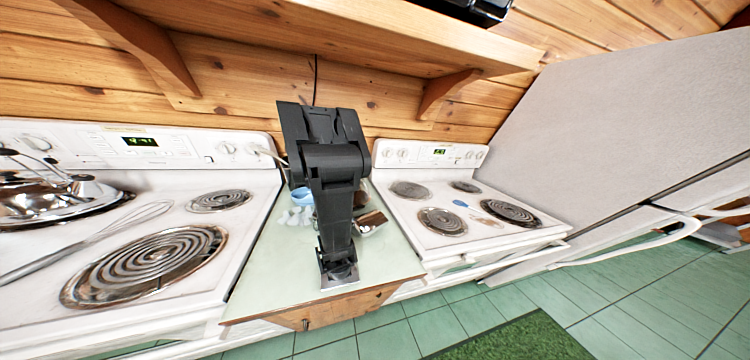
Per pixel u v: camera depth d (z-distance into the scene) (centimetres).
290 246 42.6
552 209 71.5
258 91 54.1
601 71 56.4
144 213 47.7
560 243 64.6
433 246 47.1
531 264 80.5
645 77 48.8
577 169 63.5
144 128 48.5
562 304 105.9
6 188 36.5
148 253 35.4
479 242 50.0
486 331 87.7
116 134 47.4
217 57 46.2
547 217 69.3
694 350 89.4
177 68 43.0
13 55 39.0
